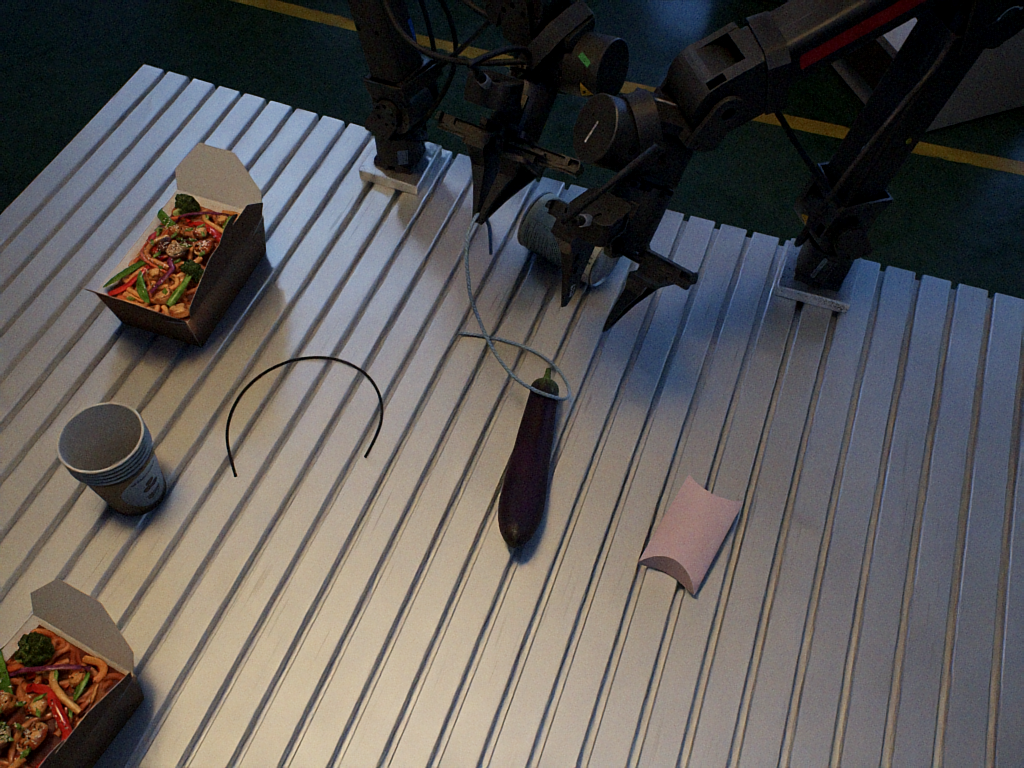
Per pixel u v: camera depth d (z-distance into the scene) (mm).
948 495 999
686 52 841
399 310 1156
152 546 965
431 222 1224
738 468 1016
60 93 2617
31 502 1007
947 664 911
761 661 899
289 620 920
